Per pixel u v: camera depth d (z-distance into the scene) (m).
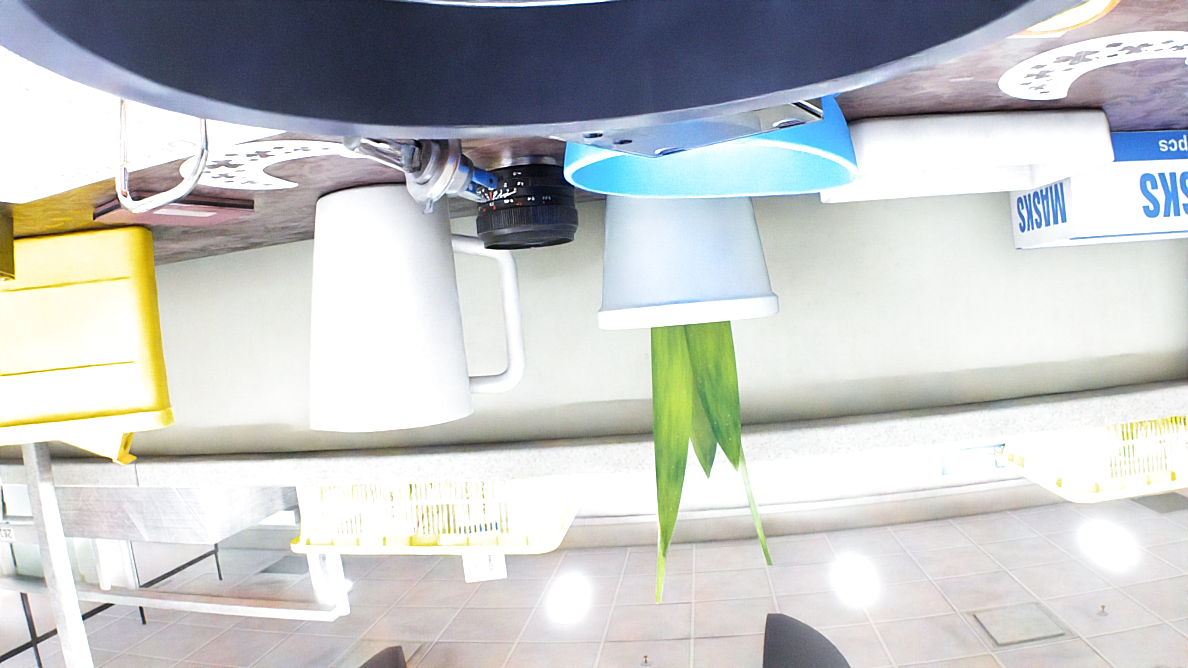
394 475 0.652
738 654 4.146
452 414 0.492
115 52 0.060
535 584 5.704
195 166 0.187
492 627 4.883
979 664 3.533
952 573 4.866
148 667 4.198
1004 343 0.613
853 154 0.314
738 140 0.278
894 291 0.624
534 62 0.106
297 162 0.383
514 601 5.360
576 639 4.597
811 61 0.095
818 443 0.601
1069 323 0.603
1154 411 0.558
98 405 0.466
